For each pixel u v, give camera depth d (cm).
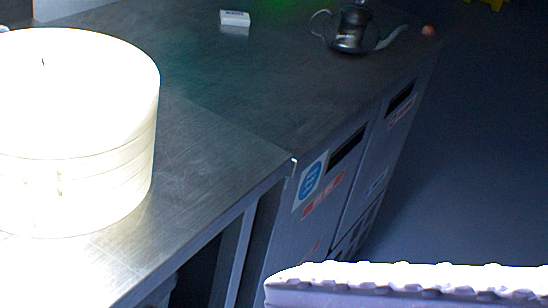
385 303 9.1
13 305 60.5
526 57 382.1
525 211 237.4
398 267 10.7
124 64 75.0
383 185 183.4
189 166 84.7
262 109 107.1
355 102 114.3
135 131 67.3
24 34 78.8
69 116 63.5
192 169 84.2
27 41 77.8
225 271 102.4
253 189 82.8
